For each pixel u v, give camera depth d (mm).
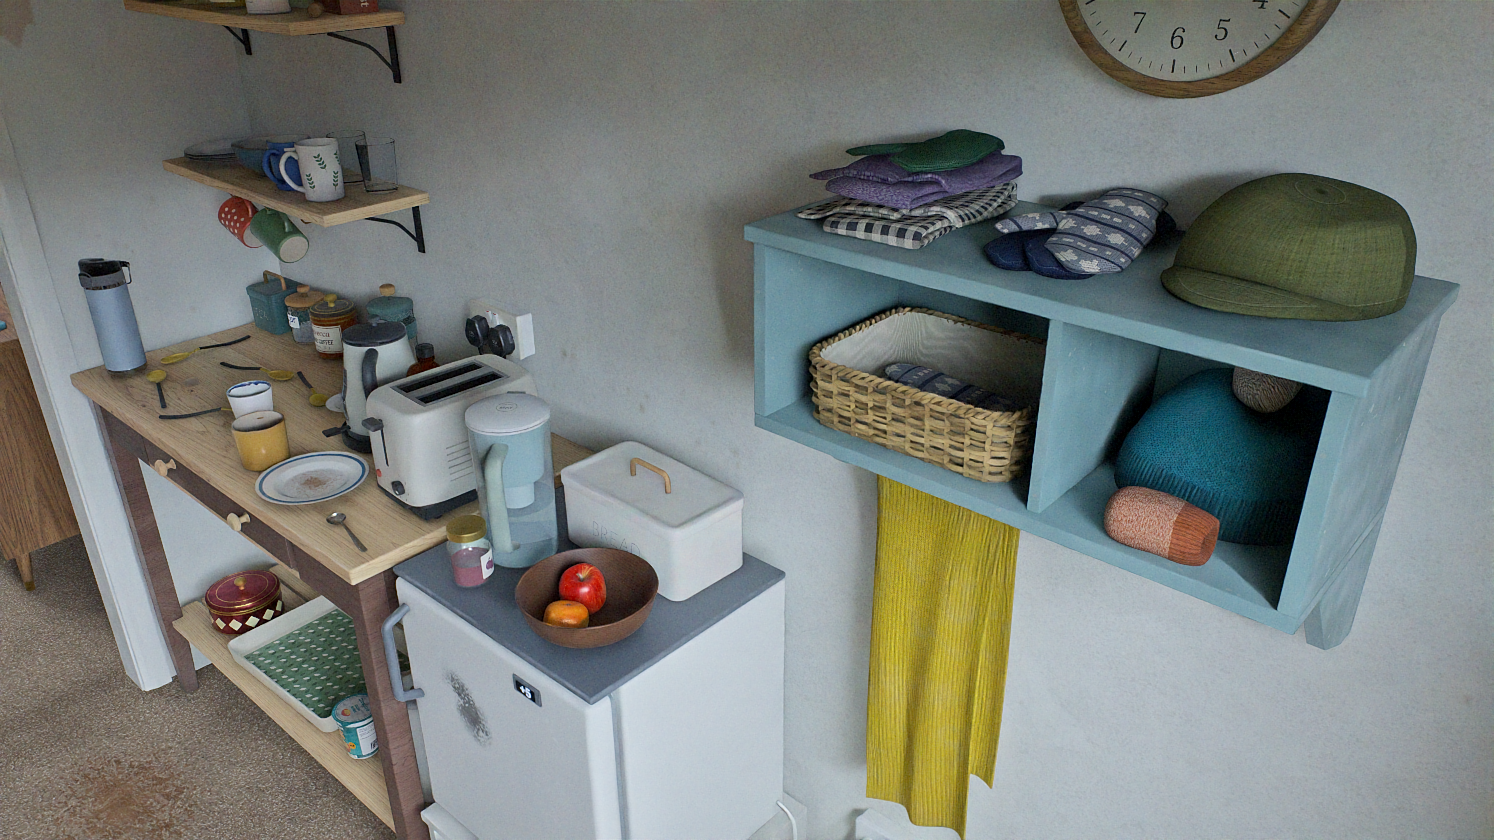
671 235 1726
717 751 1706
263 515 1877
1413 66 993
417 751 2079
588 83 1737
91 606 3097
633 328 1867
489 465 1574
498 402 1669
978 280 1043
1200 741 1385
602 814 1535
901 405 1192
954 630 1457
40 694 2764
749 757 1783
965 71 1292
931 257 1107
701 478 1715
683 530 1579
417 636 1737
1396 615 1168
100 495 2538
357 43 2001
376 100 2166
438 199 2136
